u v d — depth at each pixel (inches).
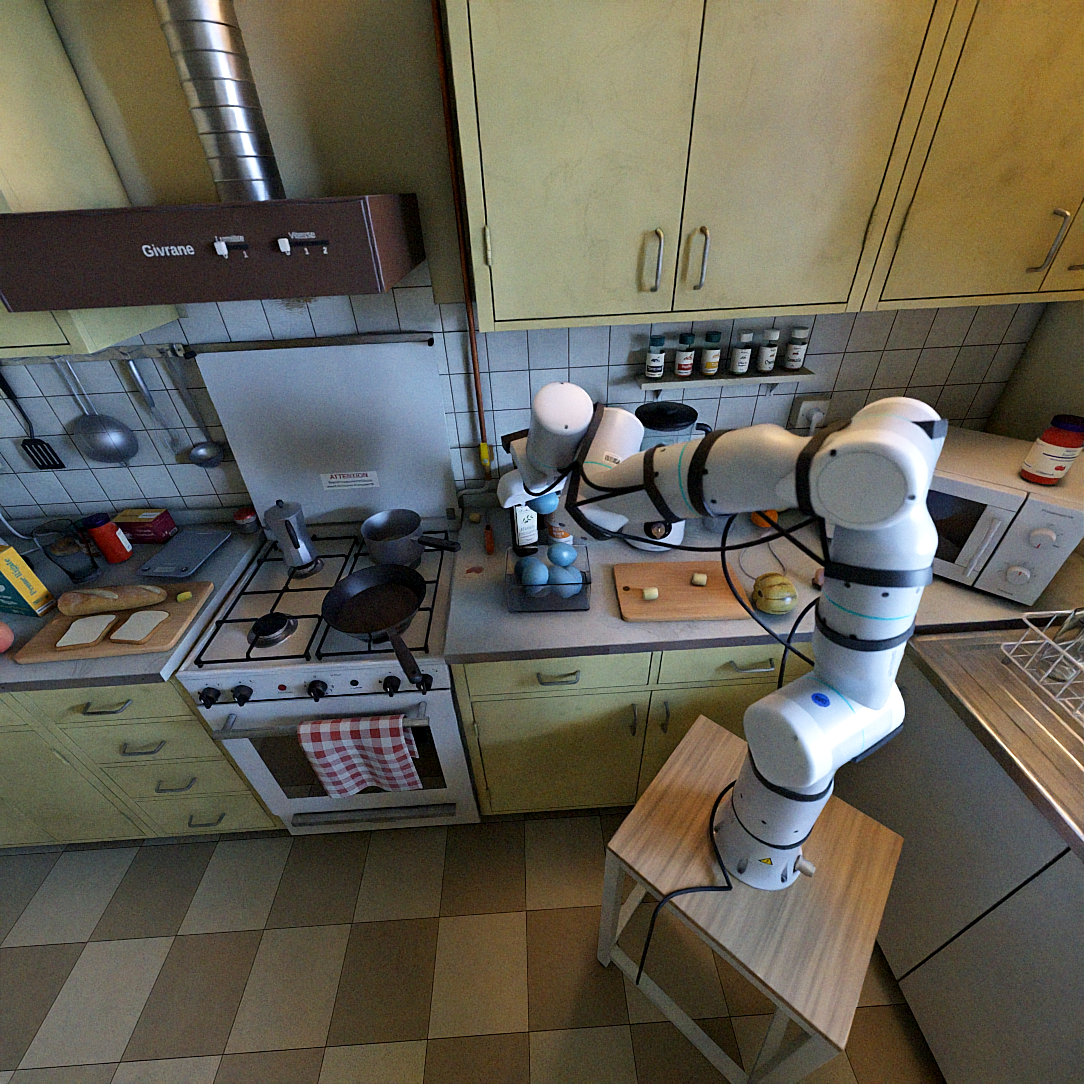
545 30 28.93
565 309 37.71
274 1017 49.65
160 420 54.00
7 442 54.63
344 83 39.23
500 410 55.13
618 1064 46.05
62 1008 50.86
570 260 35.83
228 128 34.56
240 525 58.07
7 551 45.15
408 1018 49.19
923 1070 44.98
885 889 33.69
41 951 54.84
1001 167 33.80
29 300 30.65
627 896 56.84
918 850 42.97
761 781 29.18
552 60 29.68
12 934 56.24
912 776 43.15
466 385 53.34
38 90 34.96
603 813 64.42
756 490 22.45
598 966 51.87
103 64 37.99
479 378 51.81
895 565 22.12
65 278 30.06
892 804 45.86
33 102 34.54
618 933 49.80
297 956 53.57
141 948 54.70
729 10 28.81
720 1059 42.41
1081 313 48.35
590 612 45.71
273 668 43.43
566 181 33.13
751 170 33.25
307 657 44.03
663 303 37.79
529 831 62.99
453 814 57.35
